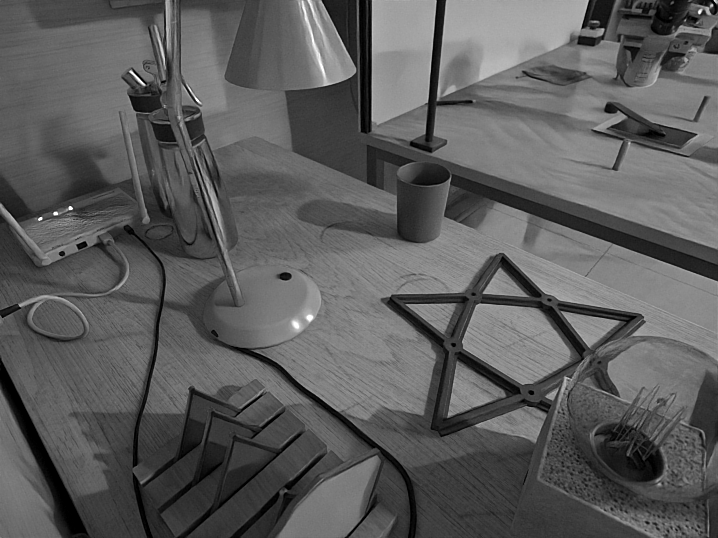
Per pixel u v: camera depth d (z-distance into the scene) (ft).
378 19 3.025
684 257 2.257
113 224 2.195
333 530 0.984
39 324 1.761
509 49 4.618
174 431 1.376
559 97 3.969
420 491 1.219
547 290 1.876
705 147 3.051
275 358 1.603
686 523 0.858
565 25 5.448
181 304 1.842
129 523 1.165
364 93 3.160
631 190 2.581
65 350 1.649
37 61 2.278
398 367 1.562
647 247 2.359
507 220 6.800
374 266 2.027
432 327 1.674
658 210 2.399
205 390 1.497
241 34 1.279
